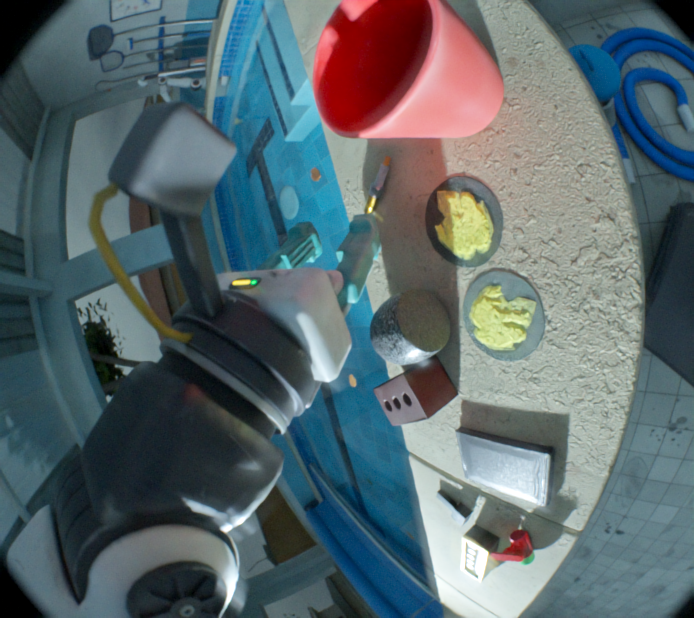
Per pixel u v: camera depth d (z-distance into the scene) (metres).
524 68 0.086
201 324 0.073
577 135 0.085
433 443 0.307
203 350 0.069
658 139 0.233
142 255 1.908
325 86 0.124
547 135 0.101
